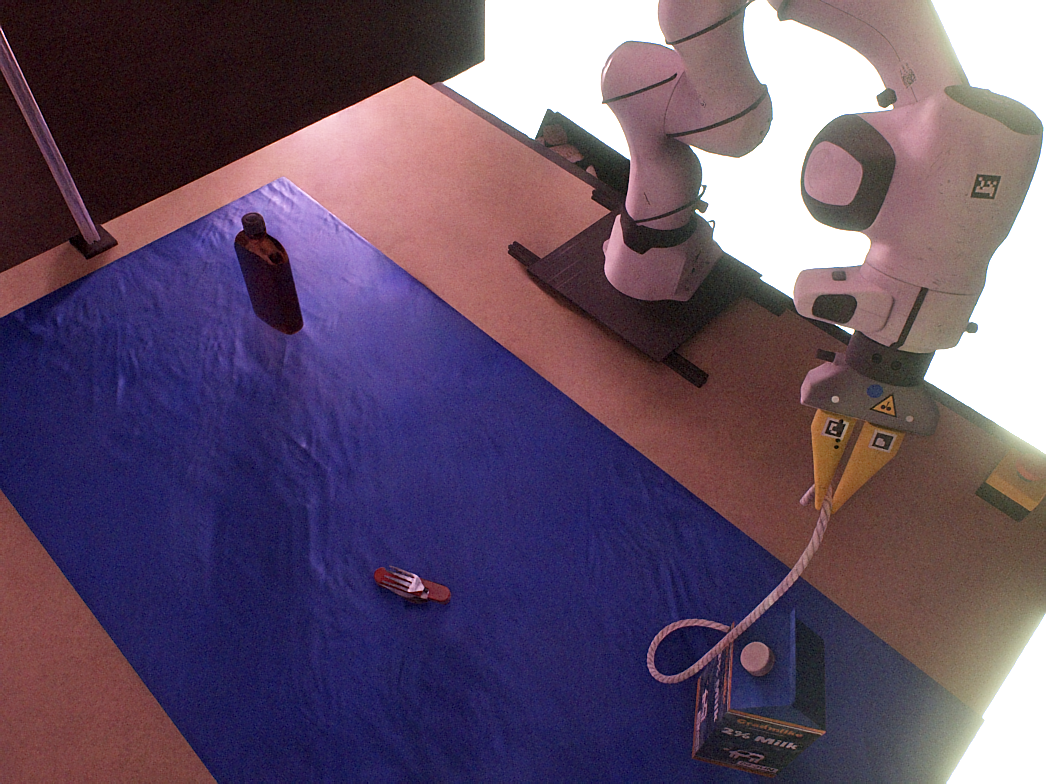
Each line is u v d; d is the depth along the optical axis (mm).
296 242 1482
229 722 970
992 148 558
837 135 651
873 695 1019
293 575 1087
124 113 2265
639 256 1340
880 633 1070
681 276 1383
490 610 1067
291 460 1197
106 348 1313
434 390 1286
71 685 990
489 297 1417
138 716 971
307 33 2551
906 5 717
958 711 1011
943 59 713
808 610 1084
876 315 628
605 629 1057
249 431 1225
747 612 1079
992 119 556
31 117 1248
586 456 1221
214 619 1046
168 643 1025
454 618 1059
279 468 1187
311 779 935
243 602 1061
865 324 635
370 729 971
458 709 989
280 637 1035
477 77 3140
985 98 575
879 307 625
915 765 970
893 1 717
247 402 1258
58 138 2172
